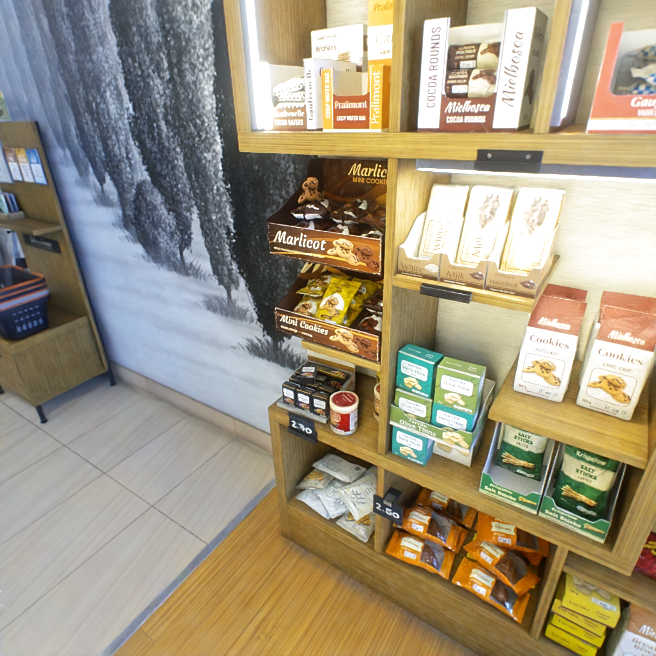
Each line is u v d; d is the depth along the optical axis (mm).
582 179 873
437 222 906
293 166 1241
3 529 1561
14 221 2035
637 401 796
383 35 863
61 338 2069
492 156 671
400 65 700
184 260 1690
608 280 917
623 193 845
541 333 837
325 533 1351
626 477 884
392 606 1285
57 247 2036
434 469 1029
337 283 1079
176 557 1445
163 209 1639
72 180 1907
